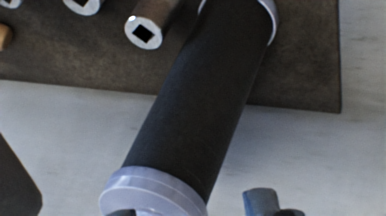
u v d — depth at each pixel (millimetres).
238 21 437
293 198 505
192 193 347
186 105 382
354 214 483
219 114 388
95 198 544
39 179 573
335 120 556
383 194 491
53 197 554
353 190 499
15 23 582
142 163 355
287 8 469
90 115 622
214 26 432
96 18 543
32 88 670
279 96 540
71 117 625
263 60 515
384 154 519
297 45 492
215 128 381
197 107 382
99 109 626
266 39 457
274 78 526
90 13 487
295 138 550
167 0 438
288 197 506
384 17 644
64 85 628
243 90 416
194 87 392
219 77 402
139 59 563
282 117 571
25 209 84
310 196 503
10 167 84
